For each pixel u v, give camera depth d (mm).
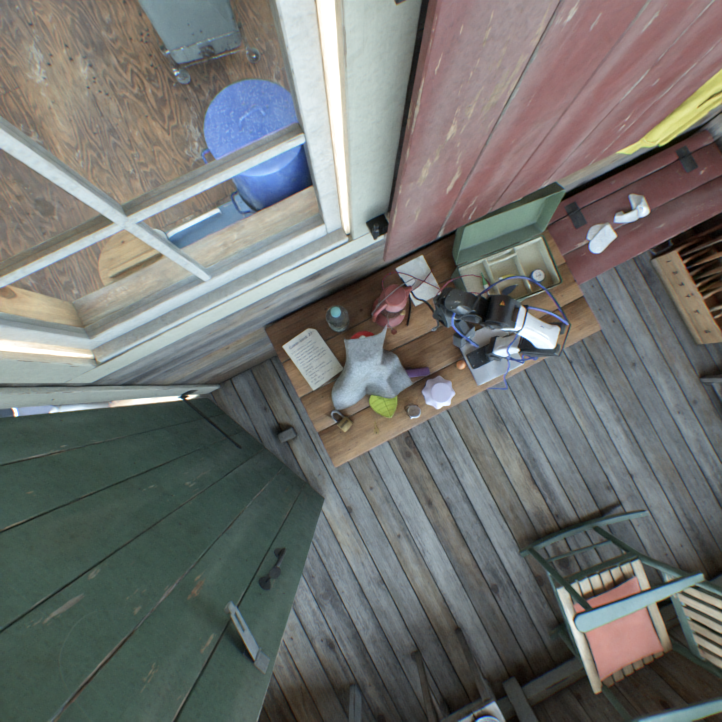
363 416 1413
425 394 1330
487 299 883
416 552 2120
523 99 529
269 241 889
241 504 1376
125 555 822
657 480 2177
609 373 2194
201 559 983
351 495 2127
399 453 2144
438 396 1296
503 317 839
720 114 1764
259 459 1886
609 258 1760
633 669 1717
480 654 2102
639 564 1744
